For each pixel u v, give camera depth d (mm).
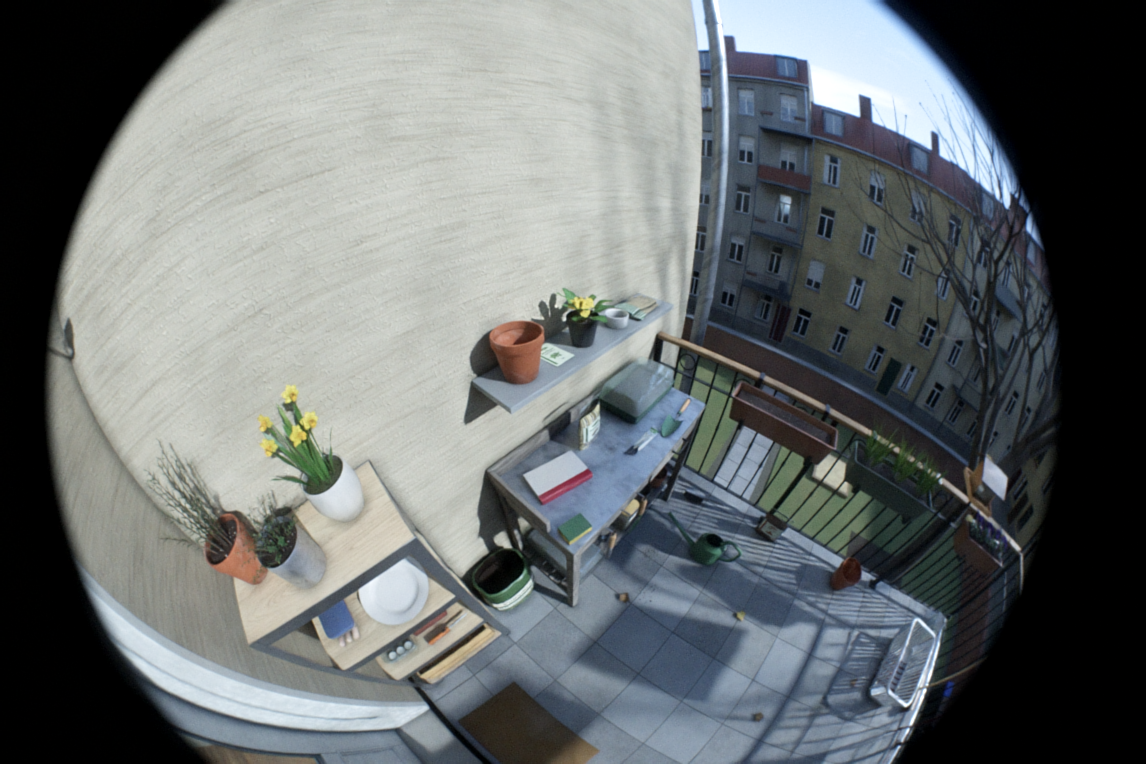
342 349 604
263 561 394
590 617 1423
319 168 390
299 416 492
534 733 891
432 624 1008
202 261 285
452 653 1127
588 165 869
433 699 1012
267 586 427
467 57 438
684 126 1123
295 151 333
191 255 259
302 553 438
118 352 152
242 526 424
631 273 1313
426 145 521
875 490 904
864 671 644
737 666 1046
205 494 367
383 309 643
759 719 730
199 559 348
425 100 454
